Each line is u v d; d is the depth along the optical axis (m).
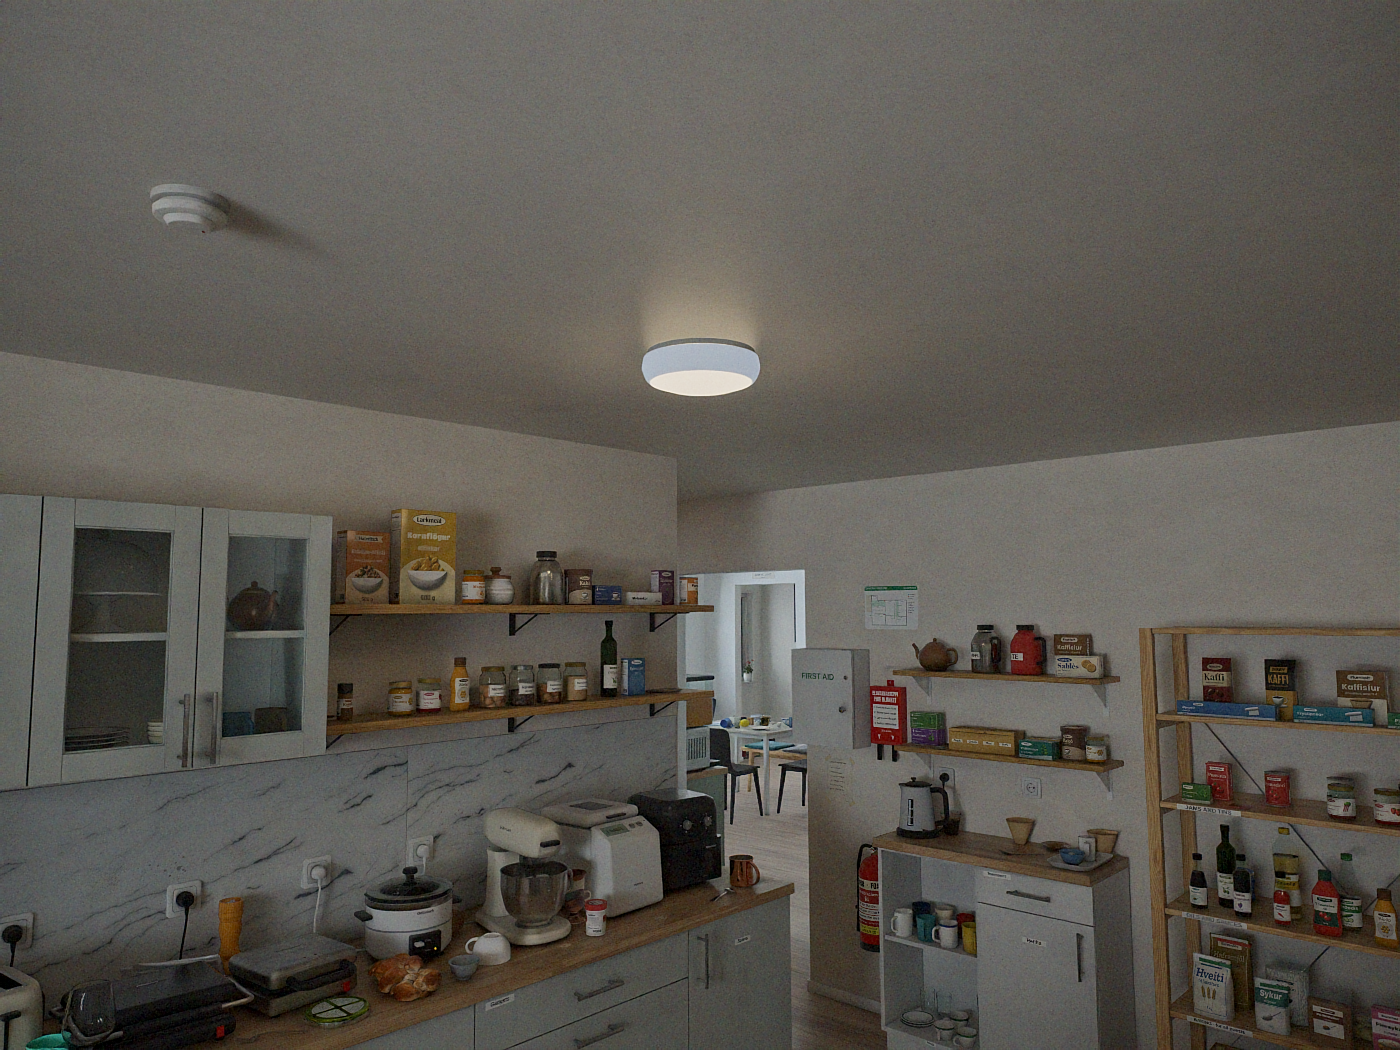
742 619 13.436
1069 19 1.058
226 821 2.673
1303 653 3.486
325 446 2.958
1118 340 2.322
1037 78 1.175
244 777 2.715
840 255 1.758
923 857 4.065
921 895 4.414
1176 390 2.855
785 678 13.181
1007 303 2.038
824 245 1.709
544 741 3.471
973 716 4.333
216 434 2.728
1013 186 1.475
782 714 13.178
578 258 1.767
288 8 1.033
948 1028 3.979
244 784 2.713
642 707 3.838
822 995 4.768
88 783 2.440
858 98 1.219
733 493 5.299
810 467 4.353
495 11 1.039
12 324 2.152
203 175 1.425
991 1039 3.795
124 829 2.492
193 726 2.333
